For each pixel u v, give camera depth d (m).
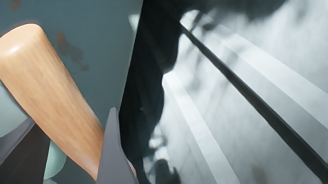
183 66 0.295
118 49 0.246
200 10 0.277
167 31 0.386
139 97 0.432
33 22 0.235
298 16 0.126
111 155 0.078
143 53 0.520
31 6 0.232
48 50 0.086
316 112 0.086
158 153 0.283
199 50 0.260
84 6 0.236
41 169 0.096
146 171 0.333
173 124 0.283
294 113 0.099
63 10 0.235
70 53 0.244
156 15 0.471
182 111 0.241
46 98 0.082
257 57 0.152
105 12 0.239
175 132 0.271
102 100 0.256
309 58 0.110
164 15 0.418
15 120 0.254
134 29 0.244
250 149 0.137
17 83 0.078
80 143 0.091
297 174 0.088
